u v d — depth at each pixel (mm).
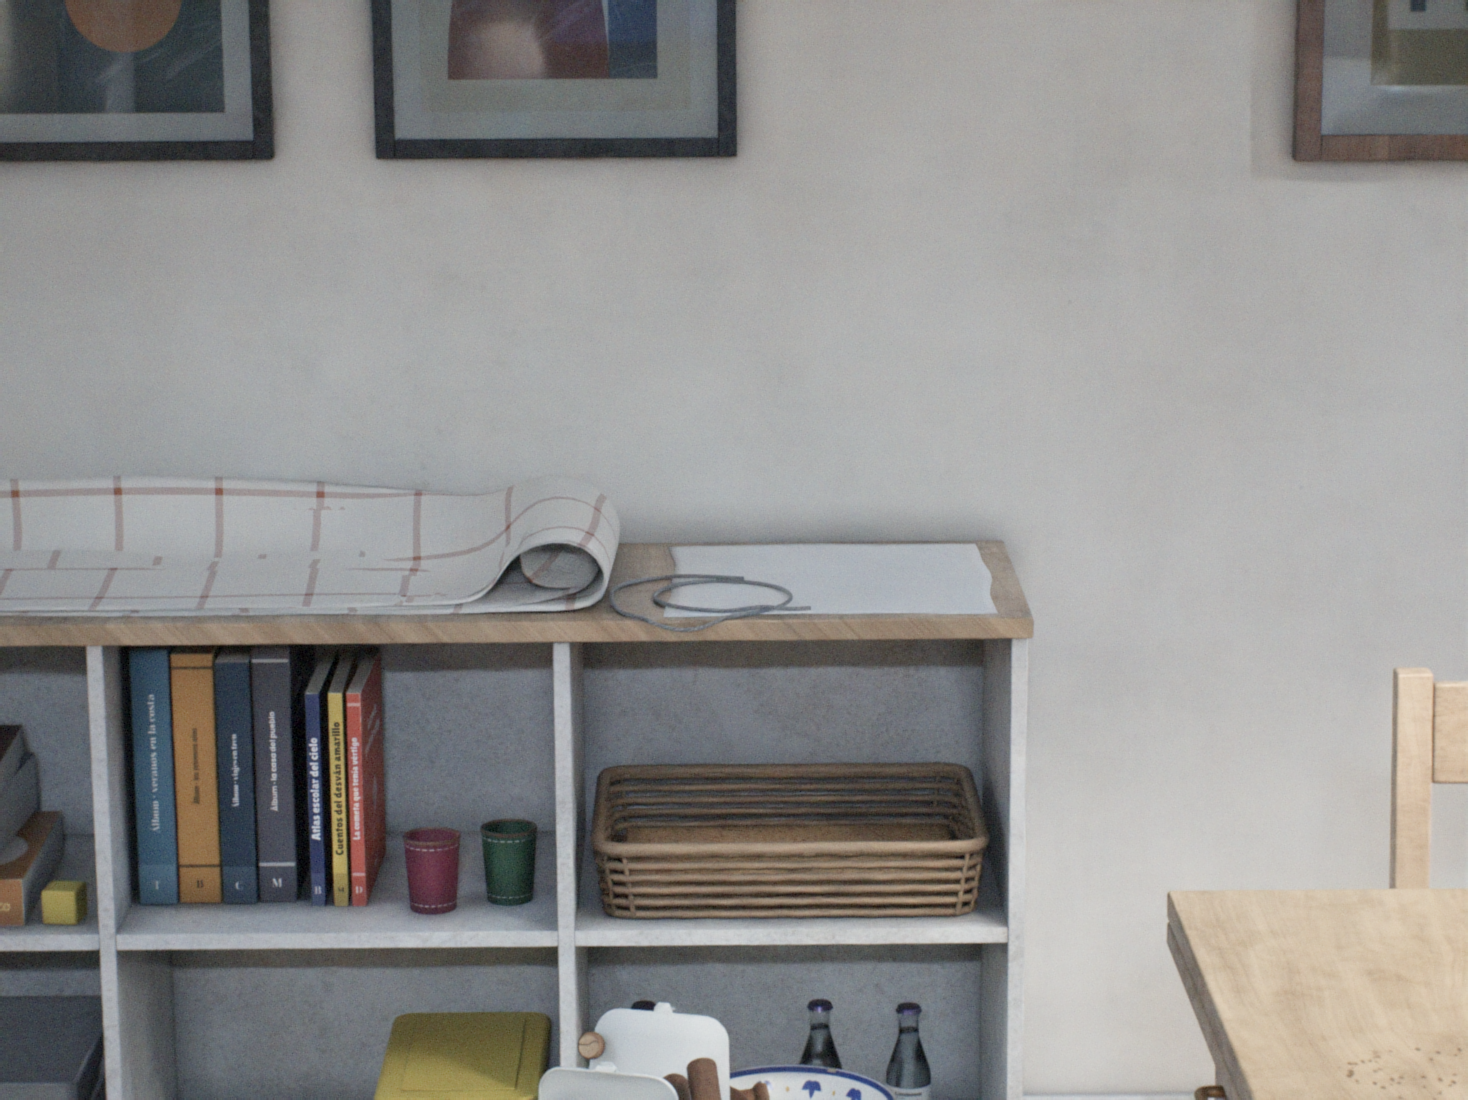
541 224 4203
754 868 3968
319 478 4265
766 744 4316
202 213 4197
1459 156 4170
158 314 4222
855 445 4261
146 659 3992
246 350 4232
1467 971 2811
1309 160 4170
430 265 4212
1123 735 4339
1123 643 4315
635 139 4159
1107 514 4281
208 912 4028
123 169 4185
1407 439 4265
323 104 4171
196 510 4150
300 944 3956
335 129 4177
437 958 4370
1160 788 4354
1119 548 4290
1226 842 4369
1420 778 3141
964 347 4237
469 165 4187
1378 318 4233
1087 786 4352
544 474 4266
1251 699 4331
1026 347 4238
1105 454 4266
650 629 3873
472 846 4272
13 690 4295
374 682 4133
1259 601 4305
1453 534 4289
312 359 4235
